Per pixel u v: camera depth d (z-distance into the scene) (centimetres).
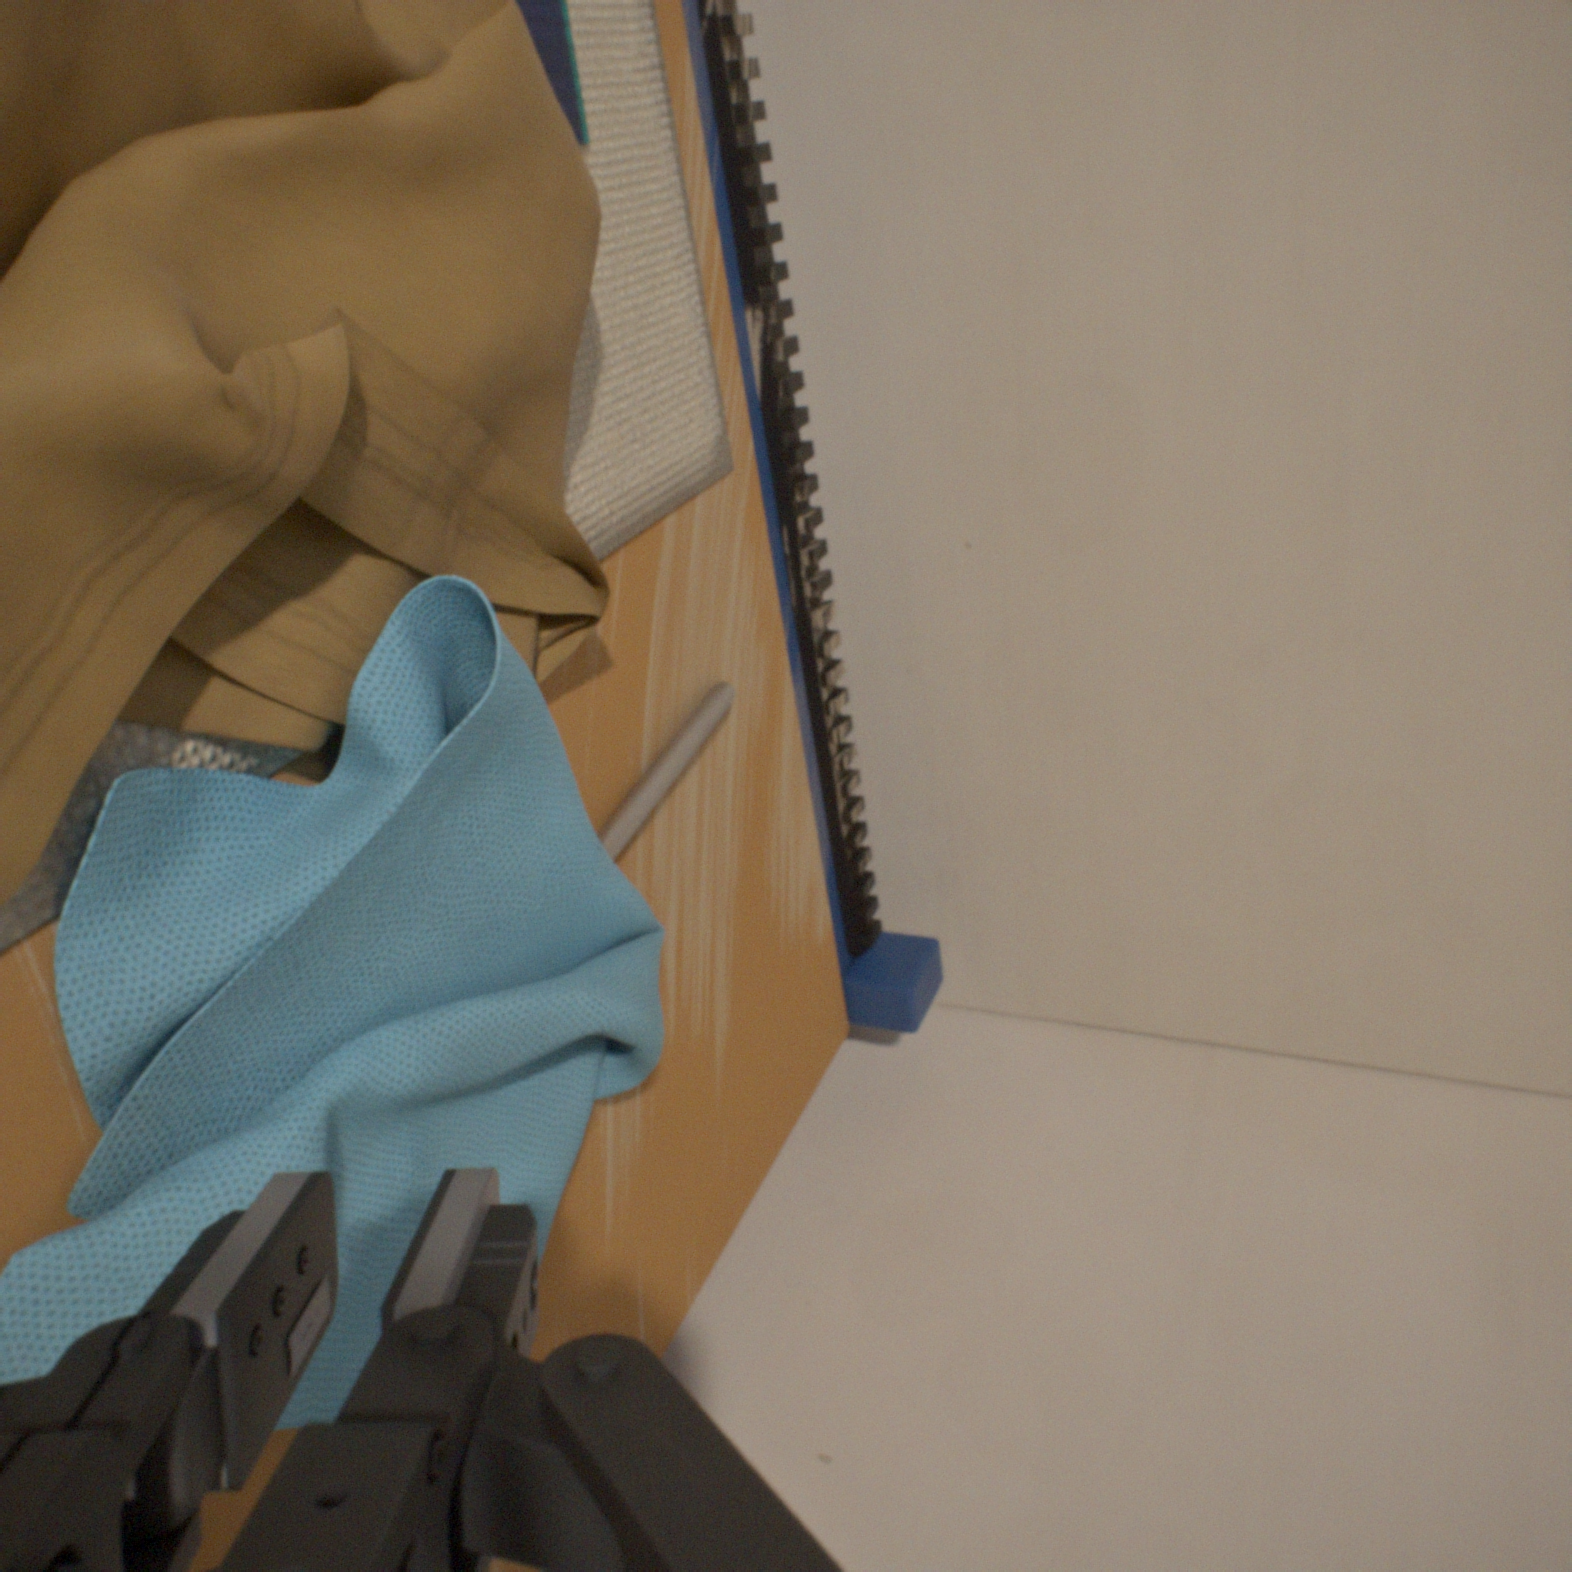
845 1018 55.8
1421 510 43.9
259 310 21.8
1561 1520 38.0
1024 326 46.3
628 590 38.0
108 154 20.5
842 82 44.9
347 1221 27.8
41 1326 21.7
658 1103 41.5
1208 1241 48.6
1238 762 50.9
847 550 53.5
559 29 32.9
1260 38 39.4
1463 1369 42.6
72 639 20.1
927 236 46.2
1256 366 43.9
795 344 45.4
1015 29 42.0
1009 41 42.2
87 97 19.7
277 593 24.4
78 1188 22.6
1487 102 37.9
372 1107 27.3
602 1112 38.5
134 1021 22.8
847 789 52.4
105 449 18.7
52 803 20.5
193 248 20.7
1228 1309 45.9
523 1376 13.8
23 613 19.3
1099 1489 40.8
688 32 39.9
